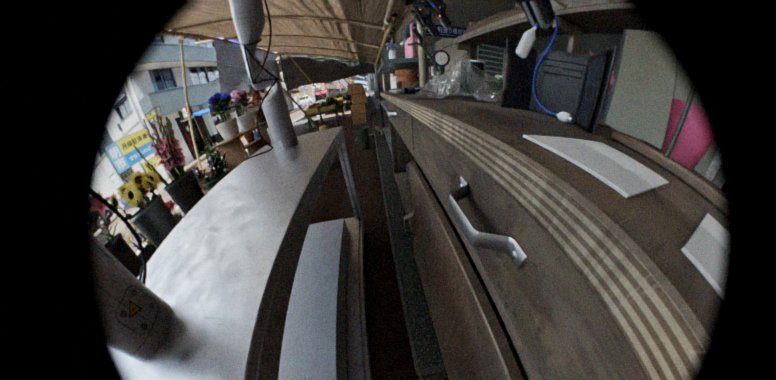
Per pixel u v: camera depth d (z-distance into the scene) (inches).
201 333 4.77
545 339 4.34
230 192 14.47
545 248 4.28
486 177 6.65
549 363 4.08
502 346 6.34
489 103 11.10
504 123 5.37
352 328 24.87
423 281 24.09
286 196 12.23
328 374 16.95
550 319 4.17
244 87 120.33
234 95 39.76
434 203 13.58
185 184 25.22
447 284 12.59
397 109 24.68
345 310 26.74
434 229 13.84
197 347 4.31
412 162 19.40
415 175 17.47
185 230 10.38
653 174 2.93
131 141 102.11
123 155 92.87
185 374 3.40
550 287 4.18
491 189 6.49
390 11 41.61
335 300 24.04
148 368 2.86
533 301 4.91
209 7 21.22
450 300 12.39
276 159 19.92
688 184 2.91
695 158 2.82
